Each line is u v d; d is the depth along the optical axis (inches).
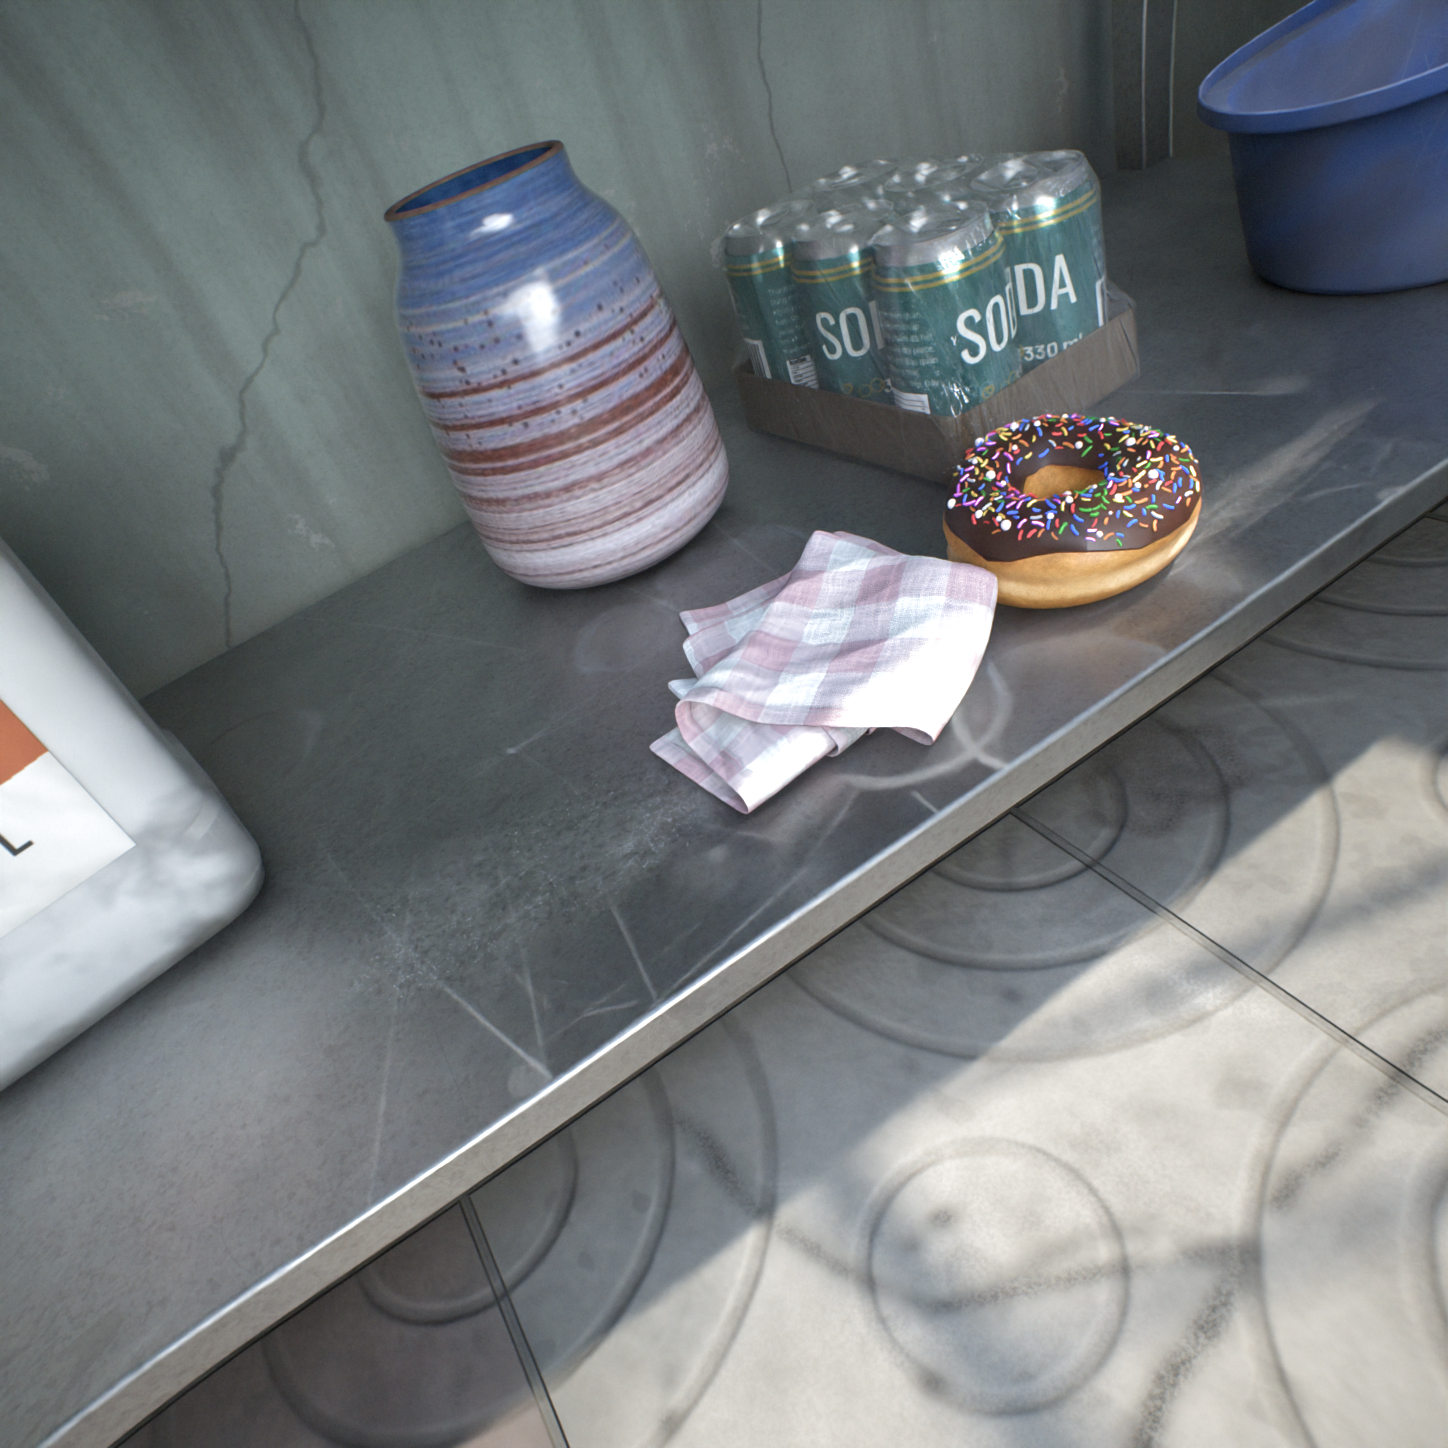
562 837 16.20
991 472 16.85
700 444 20.98
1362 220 20.10
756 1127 20.98
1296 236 21.24
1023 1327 16.69
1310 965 19.82
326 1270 12.19
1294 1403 14.99
